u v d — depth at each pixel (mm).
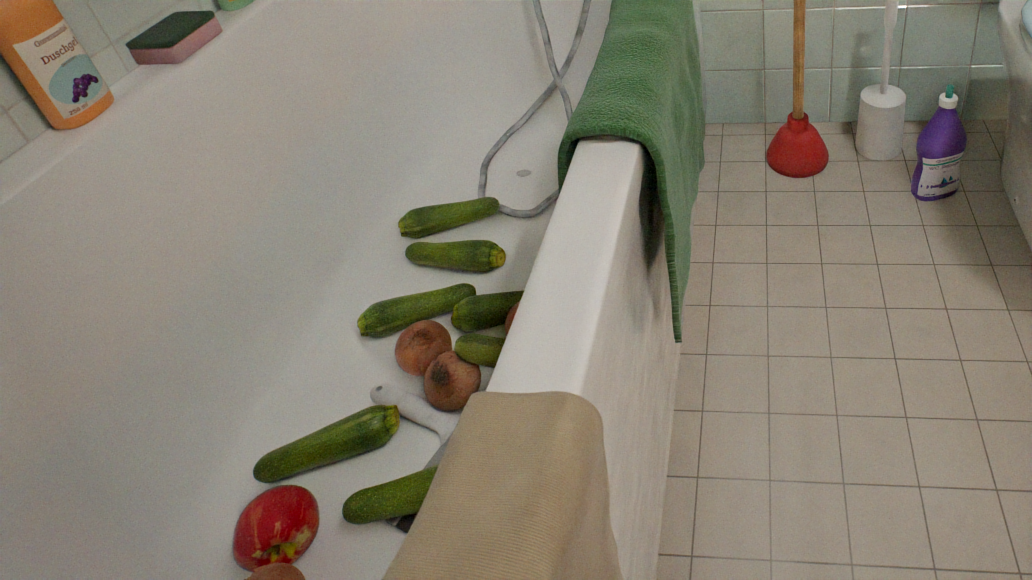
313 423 941
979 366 1081
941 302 1187
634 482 699
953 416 1016
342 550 804
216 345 921
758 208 1413
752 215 1397
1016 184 1317
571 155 734
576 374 475
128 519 780
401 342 966
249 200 1001
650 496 788
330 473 882
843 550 879
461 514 399
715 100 1631
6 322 685
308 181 1122
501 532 385
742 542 895
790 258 1294
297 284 1068
